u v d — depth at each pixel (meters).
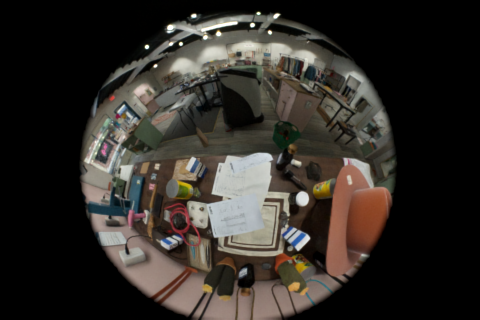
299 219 0.261
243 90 0.965
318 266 0.119
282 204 0.296
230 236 0.271
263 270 0.190
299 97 0.835
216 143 1.606
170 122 2.327
